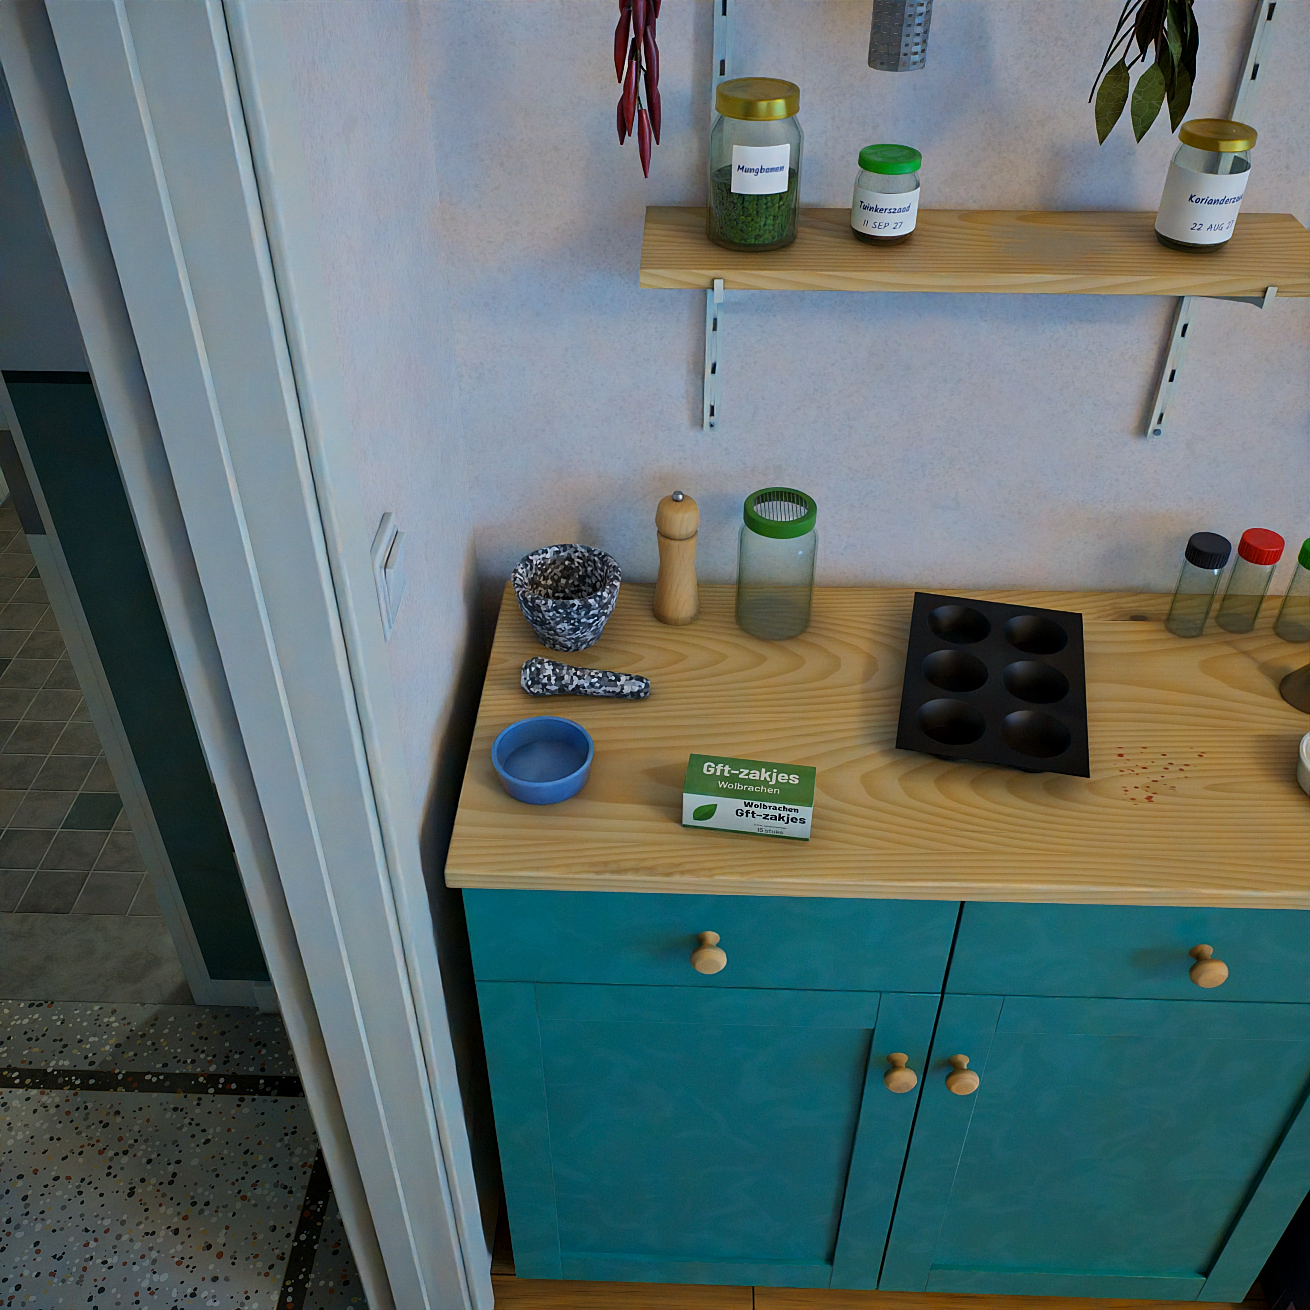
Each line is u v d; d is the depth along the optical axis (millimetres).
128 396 813
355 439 977
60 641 2865
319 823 1049
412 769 1204
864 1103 1409
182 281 753
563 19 1167
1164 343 1341
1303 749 1255
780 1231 1602
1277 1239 1559
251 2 698
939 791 1257
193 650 940
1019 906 1200
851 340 1351
